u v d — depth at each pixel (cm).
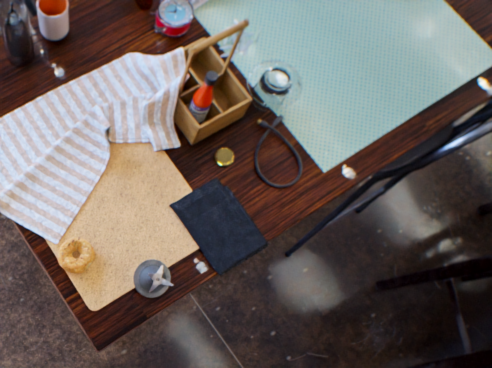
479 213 202.5
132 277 101.2
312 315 192.3
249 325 191.2
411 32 116.1
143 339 189.7
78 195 105.1
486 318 192.4
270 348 189.1
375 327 191.3
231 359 188.0
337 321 191.8
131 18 116.8
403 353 188.9
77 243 100.0
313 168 107.7
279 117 109.3
